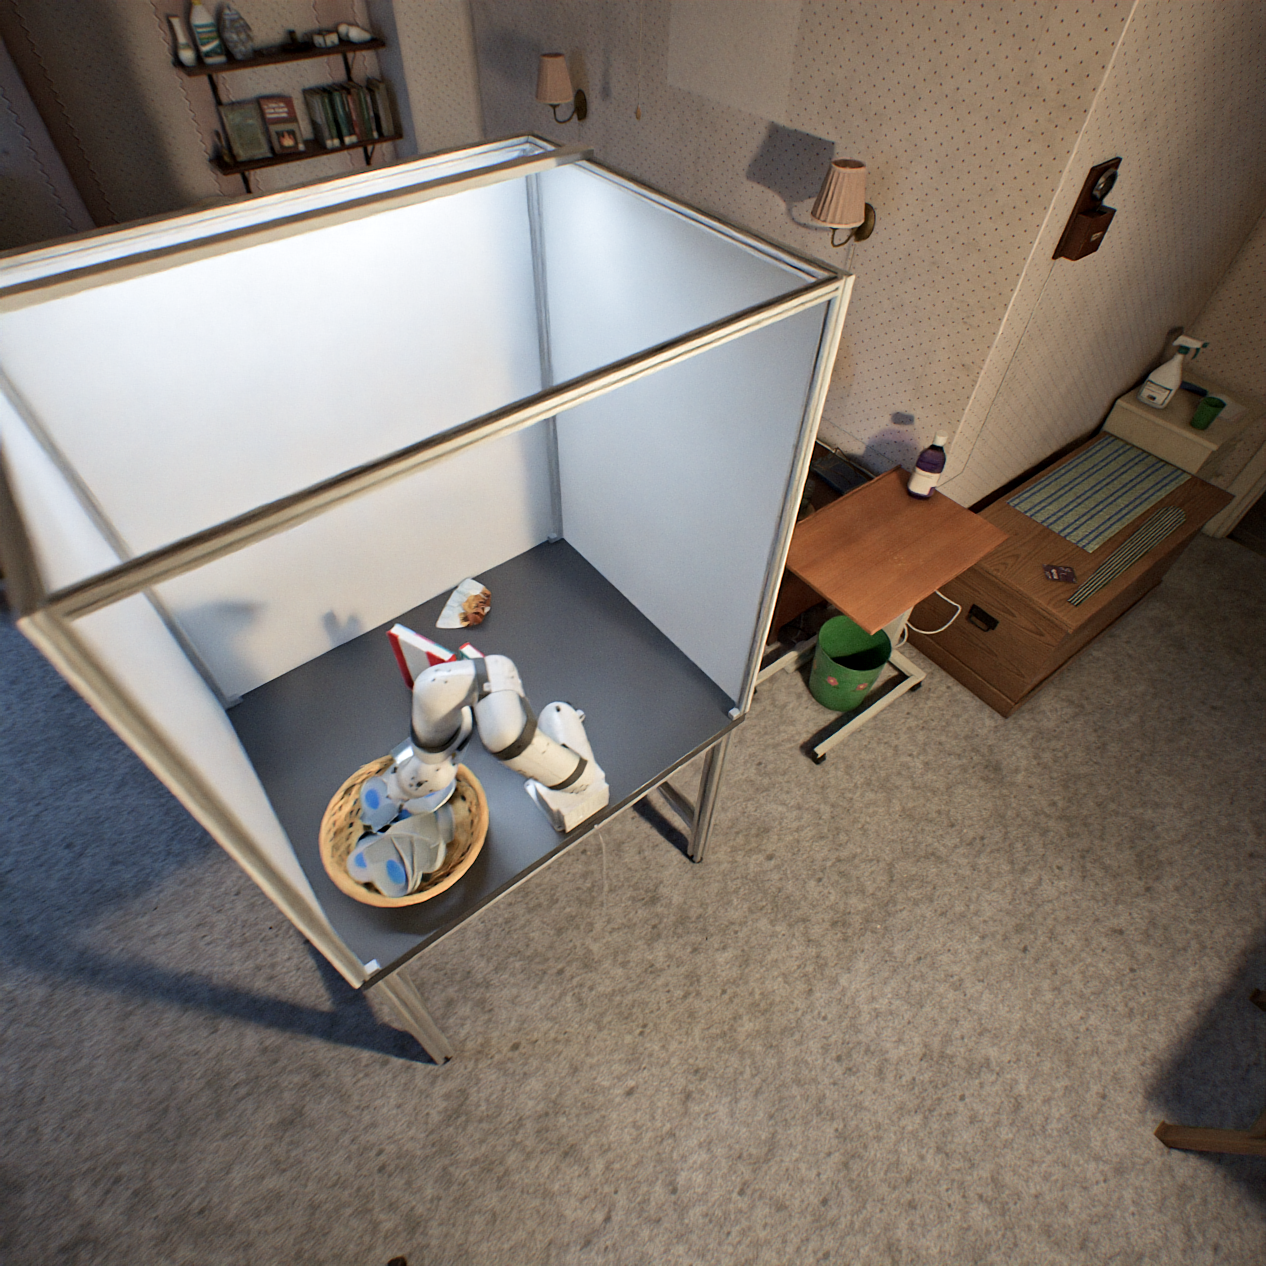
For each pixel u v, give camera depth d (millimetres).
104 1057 1901
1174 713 2592
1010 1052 1904
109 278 907
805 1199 1708
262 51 3020
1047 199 1703
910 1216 1687
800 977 2025
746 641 1520
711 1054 1903
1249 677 2695
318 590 1644
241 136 3141
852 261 2201
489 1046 1916
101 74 2842
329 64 3256
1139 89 1622
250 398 1294
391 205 1061
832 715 2591
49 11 2659
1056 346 2219
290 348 1284
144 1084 1861
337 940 1136
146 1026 1948
